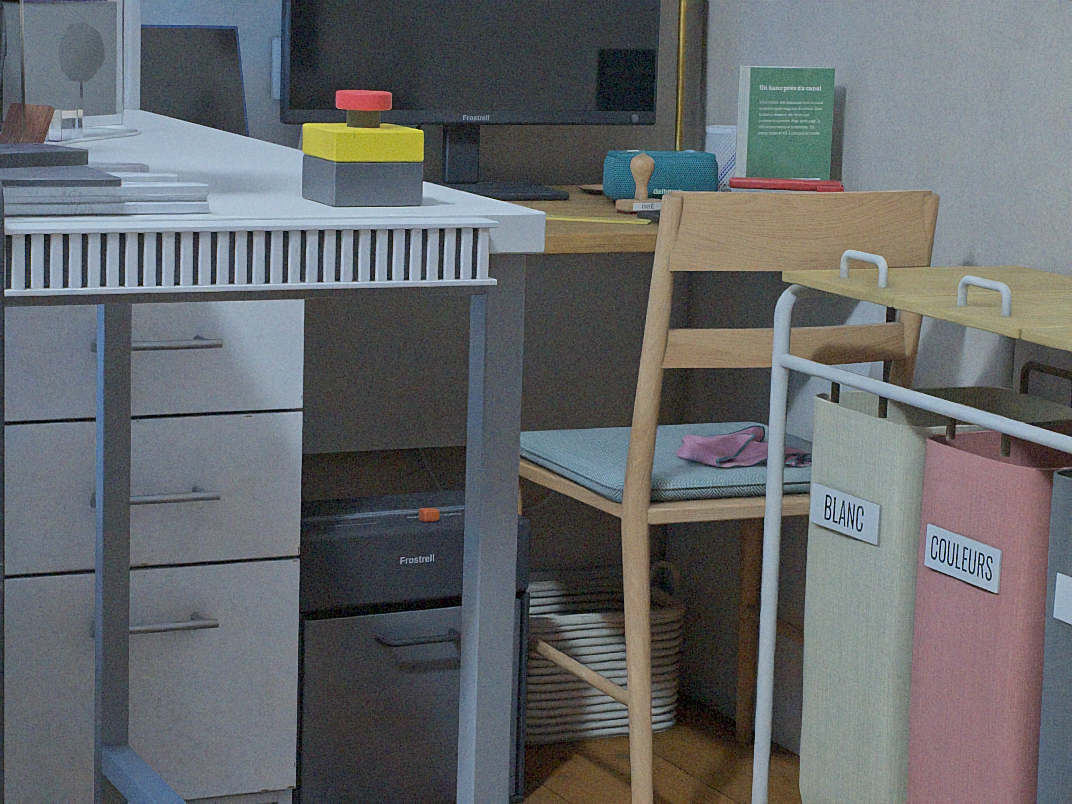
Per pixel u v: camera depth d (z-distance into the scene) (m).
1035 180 3.320
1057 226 3.284
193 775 3.252
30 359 3.087
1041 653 2.830
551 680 3.784
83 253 1.812
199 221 1.863
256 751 3.281
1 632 1.798
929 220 3.310
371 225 1.885
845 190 3.710
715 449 3.436
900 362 3.369
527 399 3.937
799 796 3.609
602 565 4.125
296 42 3.621
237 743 3.269
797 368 3.143
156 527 3.182
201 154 2.368
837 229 3.244
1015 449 3.036
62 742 3.177
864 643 3.092
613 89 3.810
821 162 3.662
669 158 3.689
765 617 3.231
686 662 4.074
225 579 3.229
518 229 1.964
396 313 3.830
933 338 3.534
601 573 4.114
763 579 3.227
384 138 1.961
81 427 3.125
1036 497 2.802
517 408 1.997
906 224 3.298
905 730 3.065
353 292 1.932
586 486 3.396
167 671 3.217
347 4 3.640
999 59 3.377
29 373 3.089
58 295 1.847
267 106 3.786
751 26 3.919
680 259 3.193
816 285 3.085
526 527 3.482
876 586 3.065
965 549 2.891
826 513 3.138
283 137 3.803
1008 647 2.836
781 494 3.210
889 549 3.038
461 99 3.725
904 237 3.299
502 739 2.037
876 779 3.086
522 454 3.569
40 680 3.153
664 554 4.167
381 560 3.393
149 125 2.686
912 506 3.019
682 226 3.187
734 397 3.910
